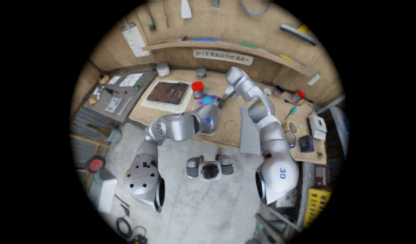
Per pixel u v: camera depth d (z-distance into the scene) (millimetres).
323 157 375
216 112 241
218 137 456
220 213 880
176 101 526
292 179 100
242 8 215
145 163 151
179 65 673
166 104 546
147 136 240
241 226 787
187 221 830
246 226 781
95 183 754
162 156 1184
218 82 623
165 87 585
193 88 464
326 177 413
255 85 209
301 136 446
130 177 112
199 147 1242
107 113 565
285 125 443
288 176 104
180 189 1010
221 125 482
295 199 714
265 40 332
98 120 993
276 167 120
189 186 1030
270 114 198
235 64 562
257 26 282
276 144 148
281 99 569
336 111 378
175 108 531
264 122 197
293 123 434
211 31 368
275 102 554
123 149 1204
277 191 102
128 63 677
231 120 494
